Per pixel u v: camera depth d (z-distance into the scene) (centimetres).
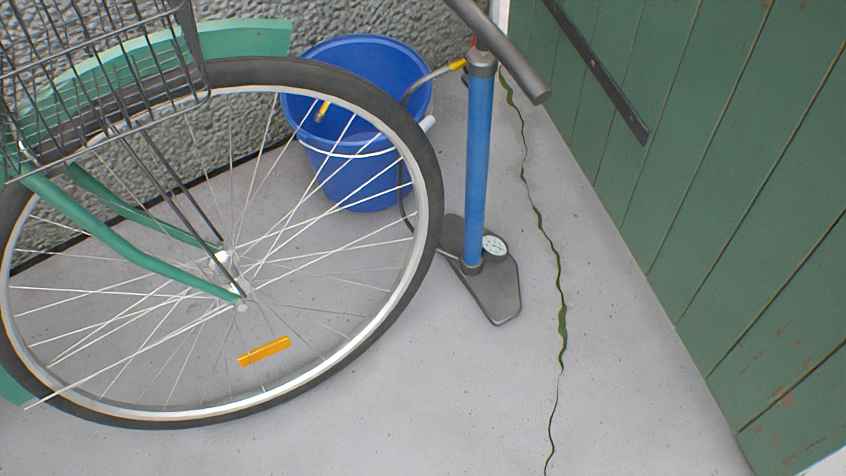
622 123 125.3
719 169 100.8
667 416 124.3
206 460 120.9
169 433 123.3
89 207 141.3
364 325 124.1
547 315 135.0
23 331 133.7
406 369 129.7
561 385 127.7
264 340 132.8
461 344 132.1
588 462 120.4
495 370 129.4
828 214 81.1
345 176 134.5
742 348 109.3
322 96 87.7
